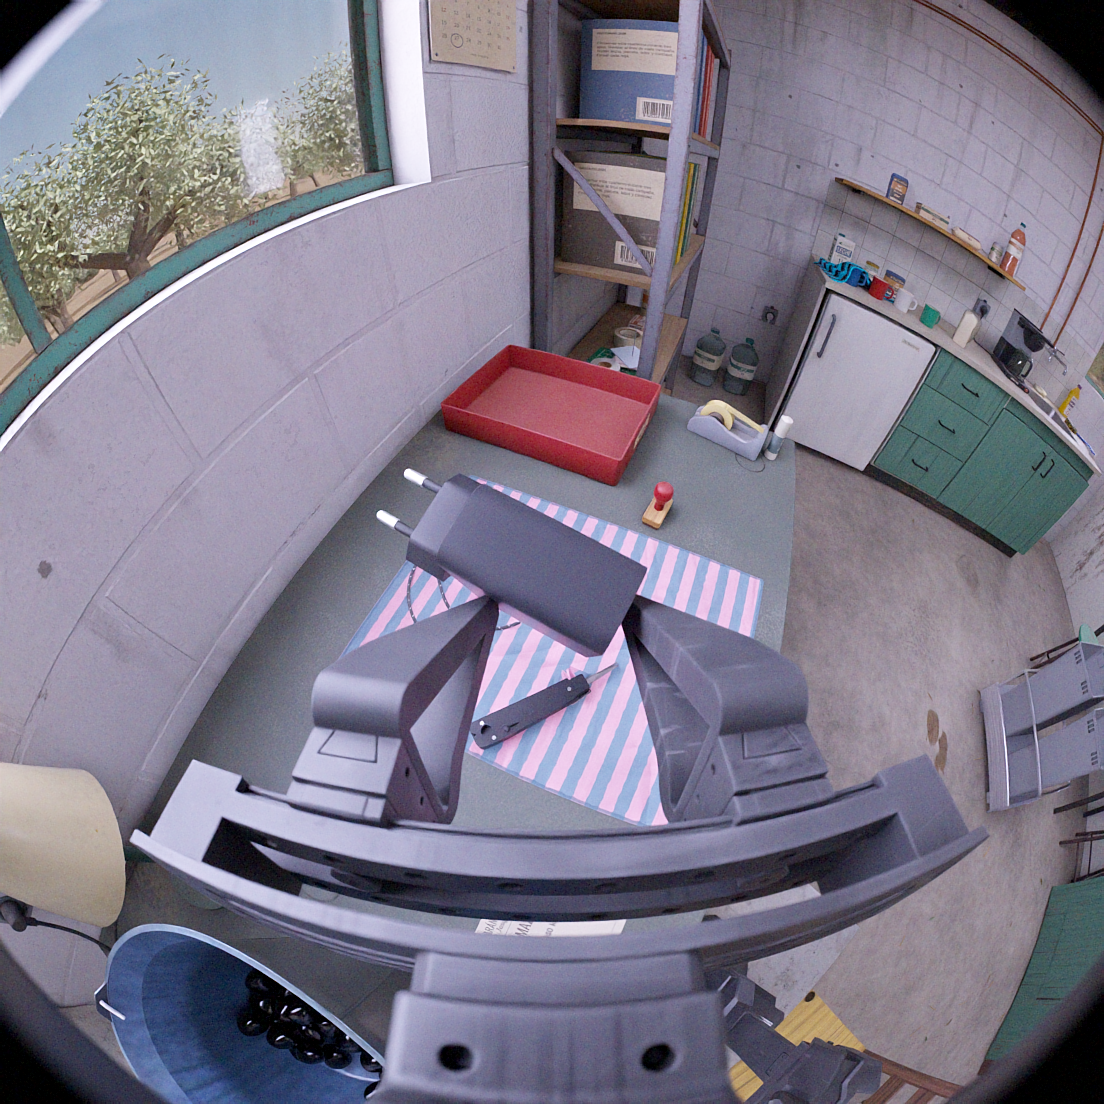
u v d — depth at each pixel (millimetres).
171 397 313
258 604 543
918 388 1305
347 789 59
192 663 439
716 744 68
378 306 552
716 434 741
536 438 680
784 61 746
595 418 784
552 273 930
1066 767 474
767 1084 77
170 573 379
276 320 402
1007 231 703
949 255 1045
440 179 514
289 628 533
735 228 1626
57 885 87
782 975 348
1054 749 567
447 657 94
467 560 120
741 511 659
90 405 222
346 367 552
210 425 377
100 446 248
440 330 725
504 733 444
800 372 1593
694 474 706
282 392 464
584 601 115
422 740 101
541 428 765
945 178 759
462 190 572
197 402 348
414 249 556
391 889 62
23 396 169
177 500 366
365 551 610
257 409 436
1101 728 435
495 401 815
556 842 55
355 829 53
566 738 459
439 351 752
